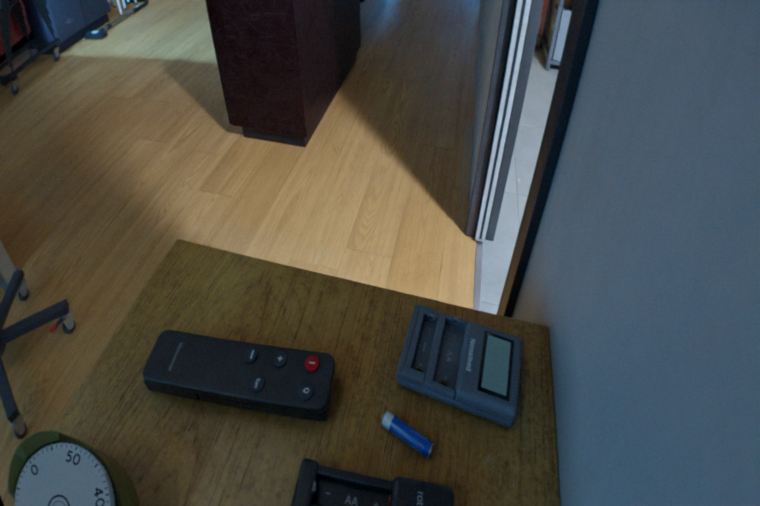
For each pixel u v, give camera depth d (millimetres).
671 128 178
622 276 218
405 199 1795
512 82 1228
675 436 145
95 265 1507
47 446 209
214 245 1590
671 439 148
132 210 1727
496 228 1677
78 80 2694
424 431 293
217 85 2537
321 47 2020
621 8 254
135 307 360
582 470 233
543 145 416
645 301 188
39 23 2950
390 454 282
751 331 110
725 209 132
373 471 274
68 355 1237
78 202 1765
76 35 3236
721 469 113
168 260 400
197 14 3549
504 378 295
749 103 120
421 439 278
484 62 2044
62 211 1723
